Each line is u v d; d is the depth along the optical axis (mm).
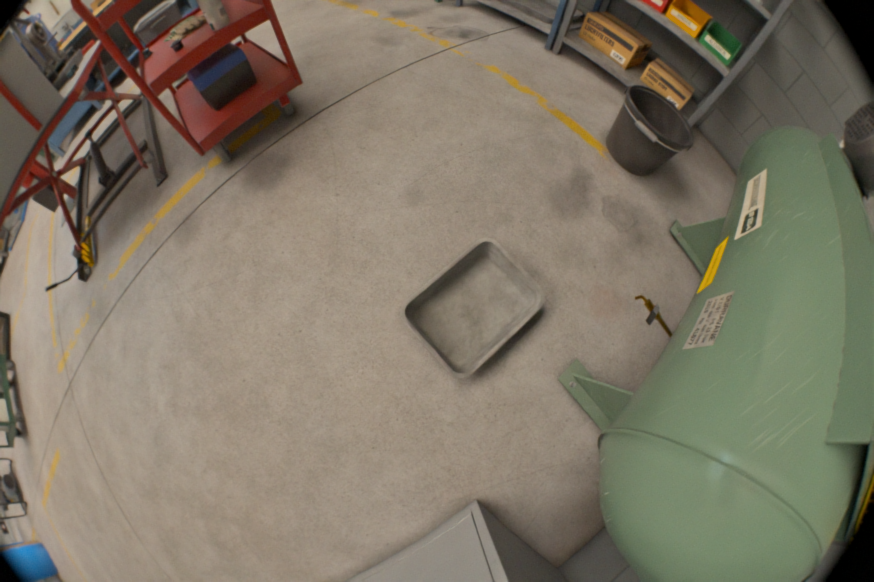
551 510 631
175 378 723
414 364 739
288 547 601
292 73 782
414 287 787
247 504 633
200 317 771
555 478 655
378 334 758
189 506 613
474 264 797
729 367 207
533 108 954
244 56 685
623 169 890
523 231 825
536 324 760
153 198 896
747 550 72
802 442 81
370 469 673
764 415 134
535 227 828
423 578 426
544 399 711
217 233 840
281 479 660
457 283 785
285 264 808
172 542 560
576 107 966
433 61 1028
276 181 880
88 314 774
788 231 207
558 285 785
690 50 698
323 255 812
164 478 632
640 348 736
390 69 1016
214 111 793
